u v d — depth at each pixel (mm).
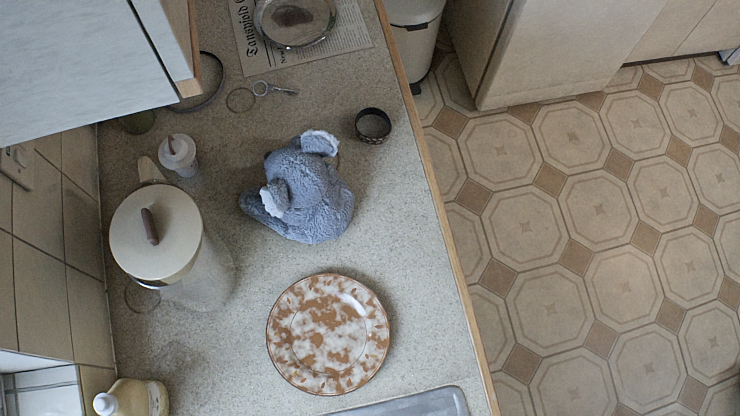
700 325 1795
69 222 814
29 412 694
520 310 1815
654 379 1733
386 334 878
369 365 863
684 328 1792
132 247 682
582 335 1787
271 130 1016
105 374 817
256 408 852
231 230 951
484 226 1912
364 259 938
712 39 1921
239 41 1080
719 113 2095
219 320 899
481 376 875
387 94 1045
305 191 808
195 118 1023
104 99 425
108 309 896
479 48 1840
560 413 1699
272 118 1025
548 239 1900
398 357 884
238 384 864
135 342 882
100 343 831
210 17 1103
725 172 2002
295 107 1033
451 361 883
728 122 2082
